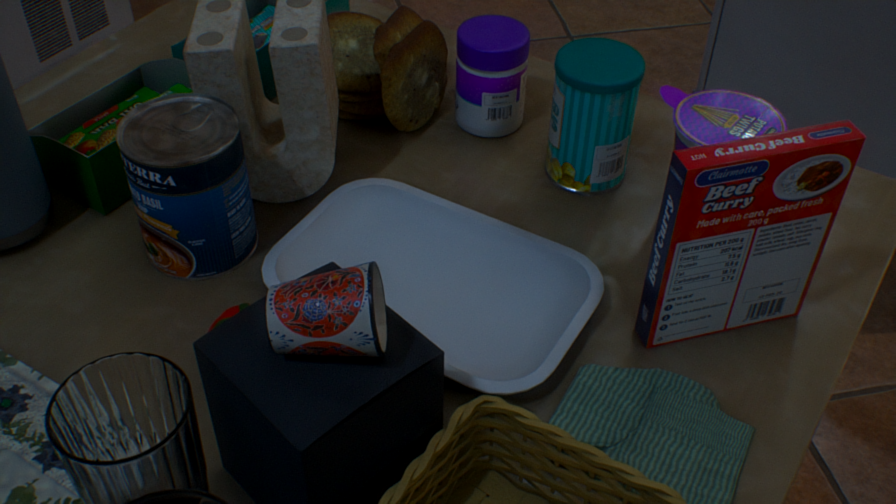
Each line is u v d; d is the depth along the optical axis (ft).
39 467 2.012
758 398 2.194
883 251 2.563
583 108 2.527
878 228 2.631
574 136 2.596
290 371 1.717
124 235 2.561
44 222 2.525
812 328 2.355
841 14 6.263
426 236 2.561
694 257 2.119
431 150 2.855
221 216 2.342
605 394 2.159
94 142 2.642
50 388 2.164
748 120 2.479
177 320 2.340
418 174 2.771
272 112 2.720
